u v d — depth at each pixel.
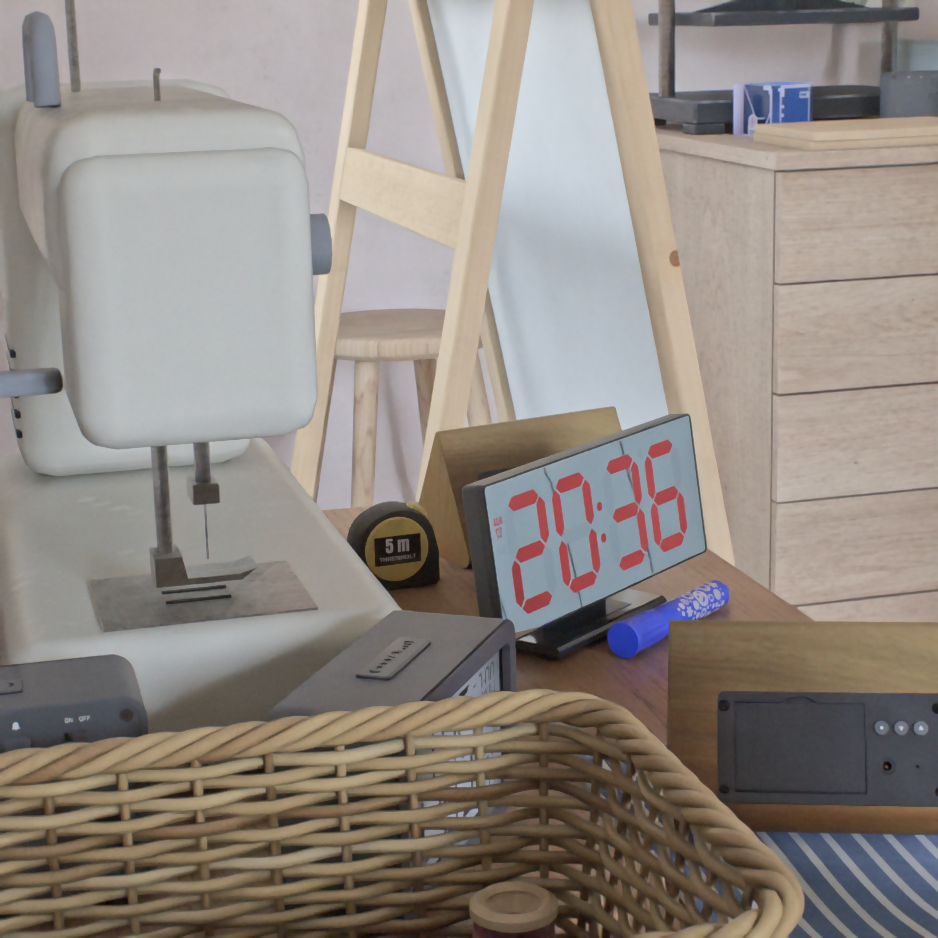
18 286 1.022
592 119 1.470
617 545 1.006
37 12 0.859
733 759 0.754
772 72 3.231
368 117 1.820
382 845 0.637
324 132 3.055
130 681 0.719
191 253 0.762
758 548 2.696
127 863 0.616
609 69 1.372
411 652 0.734
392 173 1.642
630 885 0.611
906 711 0.754
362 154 1.757
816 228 2.553
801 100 2.766
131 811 0.618
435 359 2.996
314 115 3.045
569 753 0.645
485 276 1.404
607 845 0.632
